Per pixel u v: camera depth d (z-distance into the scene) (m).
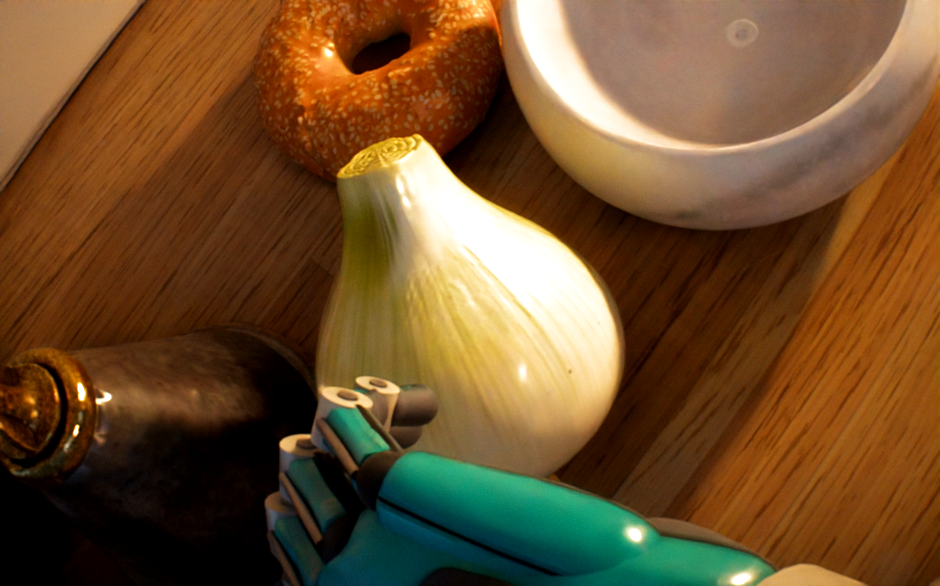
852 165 0.245
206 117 0.377
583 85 0.284
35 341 0.360
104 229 0.371
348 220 0.242
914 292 0.260
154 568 0.264
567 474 0.273
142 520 0.250
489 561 0.135
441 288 0.228
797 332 0.268
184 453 0.255
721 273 0.283
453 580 0.134
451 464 0.146
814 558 0.238
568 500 0.137
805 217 0.281
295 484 0.171
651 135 0.272
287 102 0.331
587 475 0.271
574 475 0.272
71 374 0.239
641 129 0.275
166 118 0.384
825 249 0.275
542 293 0.233
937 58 0.249
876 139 0.243
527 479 0.142
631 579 0.126
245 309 0.334
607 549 0.129
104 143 0.391
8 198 0.399
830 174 0.245
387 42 0.362
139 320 0.347
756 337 0.271
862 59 0.265
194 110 0.381
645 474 0.265
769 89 0.284
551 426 0.225
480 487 0.140
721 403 0.267
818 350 0.263
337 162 0.322
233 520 0.265
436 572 0.136
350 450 0.158
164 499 0.251
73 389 0.236
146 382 0.259
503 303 0.228
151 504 0.249
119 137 0.389
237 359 0.295
